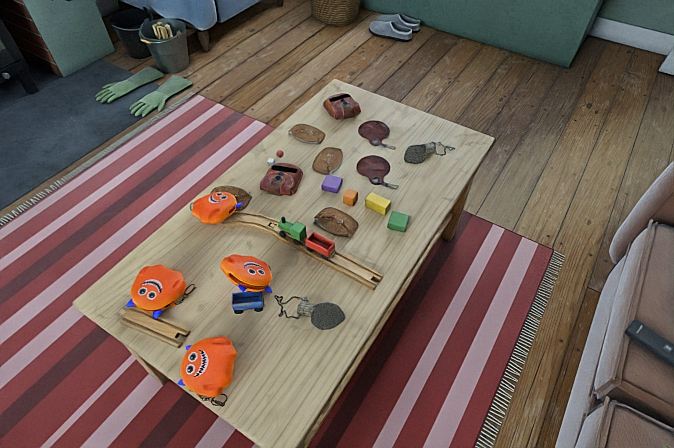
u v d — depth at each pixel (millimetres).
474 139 1306
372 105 1408
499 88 2287
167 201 1747
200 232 1070
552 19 2300
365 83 2302
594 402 990
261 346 886
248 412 805
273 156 1248
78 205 1728
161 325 900
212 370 805
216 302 949
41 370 1310
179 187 1797
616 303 1072
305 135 1294
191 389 807
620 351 935
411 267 1014
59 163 1882
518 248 1619
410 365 1332
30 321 1411
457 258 1587
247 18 2743
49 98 2178
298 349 883
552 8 2266
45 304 1450
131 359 1334
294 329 910
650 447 810
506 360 1346
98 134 2007
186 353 834
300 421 796
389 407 1253
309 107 1398
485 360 1345
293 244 1036
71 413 1234
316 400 820
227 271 888
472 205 1761
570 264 1583
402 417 1236
